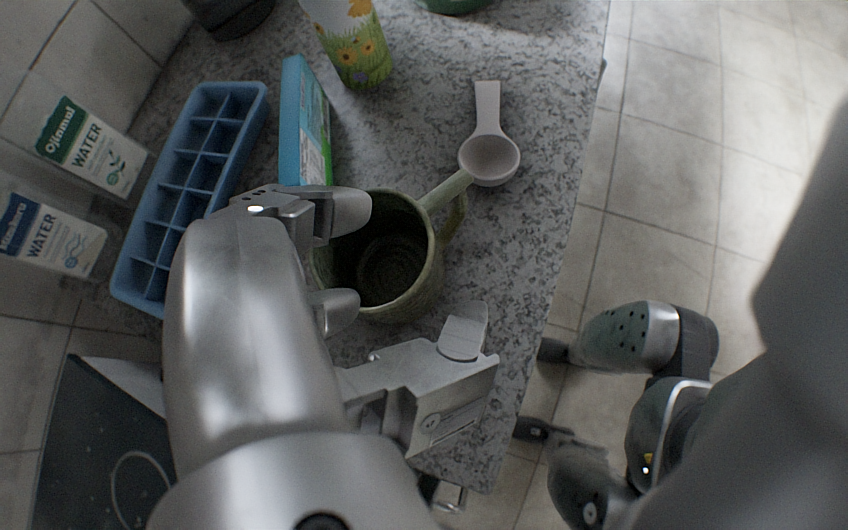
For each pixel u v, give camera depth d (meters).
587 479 0.440
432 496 0.331
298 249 0.146
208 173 0.395
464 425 0.122
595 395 1.038
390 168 0.362
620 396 1.025
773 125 1.118
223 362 0.070
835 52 1.133
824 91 1.107
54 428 0.271
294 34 0.434
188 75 0.454
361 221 0.191
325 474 0.053
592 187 1.182
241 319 0.077
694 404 0.330
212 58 0.453
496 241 0.329
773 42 1.193
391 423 0.106
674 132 1.178
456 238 0.335
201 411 0.063
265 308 0.081
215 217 0.113
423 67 0.386
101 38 0.364
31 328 0.378
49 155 0.281
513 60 0.371
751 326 0.993
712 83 1.196
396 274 0.329
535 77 0.362
